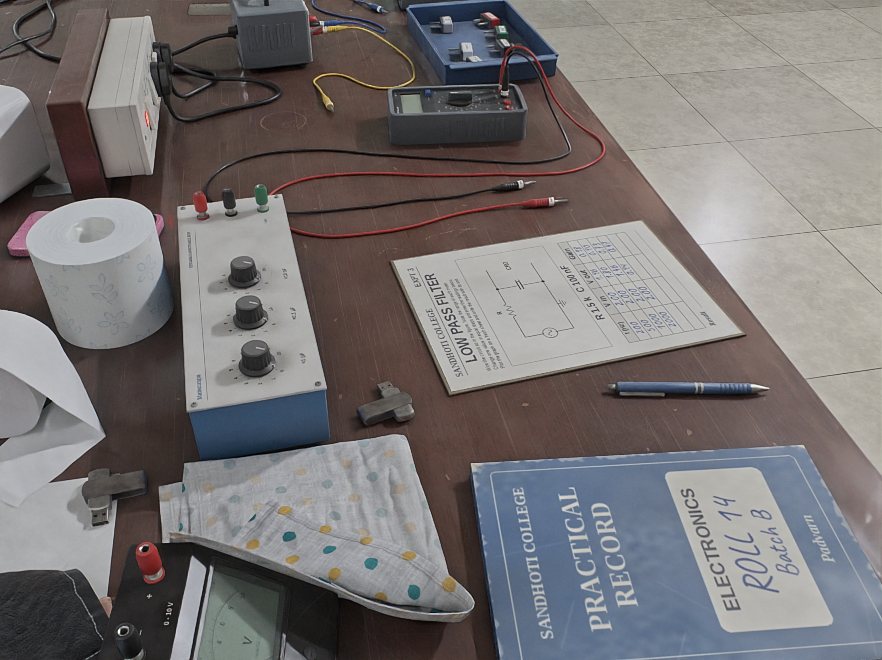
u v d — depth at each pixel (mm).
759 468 664
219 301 734
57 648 545
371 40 1383
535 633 552
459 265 890
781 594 577
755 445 700
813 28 3915
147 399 734
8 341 668
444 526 633
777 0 4211
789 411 731
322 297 849
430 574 556
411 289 856
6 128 943
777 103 3282
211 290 746
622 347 790
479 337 799
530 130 1139
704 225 2598
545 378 760
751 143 3021
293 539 600
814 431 713
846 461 687
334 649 532
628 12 4055
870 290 2348
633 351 786
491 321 818
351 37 1392
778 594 577
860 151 2983
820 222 2618
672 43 3753
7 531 625
